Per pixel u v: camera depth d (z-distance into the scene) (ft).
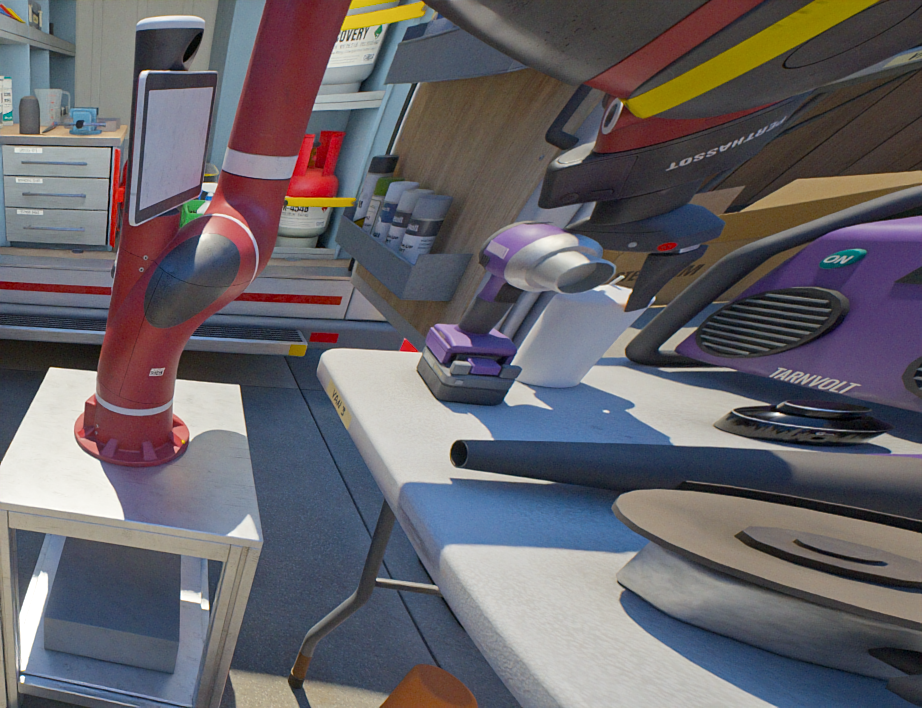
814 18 1.849
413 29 5.053
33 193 7.267
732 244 9.646
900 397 2.481
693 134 2.278
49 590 4.093
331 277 6.674
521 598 1.705
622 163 2.361
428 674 2.475
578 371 2.763
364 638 4.337
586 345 2.695
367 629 4.407
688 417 2.583
